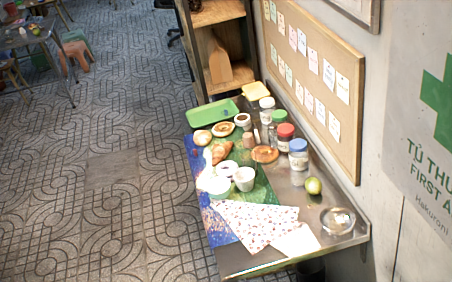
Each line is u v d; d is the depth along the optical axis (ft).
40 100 13.876
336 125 4.116
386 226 3.691
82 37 15.896
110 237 8.267
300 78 4.878
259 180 5.006
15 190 10.056
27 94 14.441
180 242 7.854
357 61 3.262
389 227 3.633
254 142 5.591
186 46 8.778
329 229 4.223
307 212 4.472
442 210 1.941
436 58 1.689
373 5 2.809
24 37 11.803
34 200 9.621
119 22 19.158
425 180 2.022
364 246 4.316
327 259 6.056
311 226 4.309
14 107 13.782
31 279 7.725
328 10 3.686
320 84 4.269
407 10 1.797
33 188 10.001
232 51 7.709
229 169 5.023
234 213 4.566
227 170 5.006
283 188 4.830
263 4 5.635
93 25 19.440
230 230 4.442
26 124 12.680
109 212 8.864
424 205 2.093
